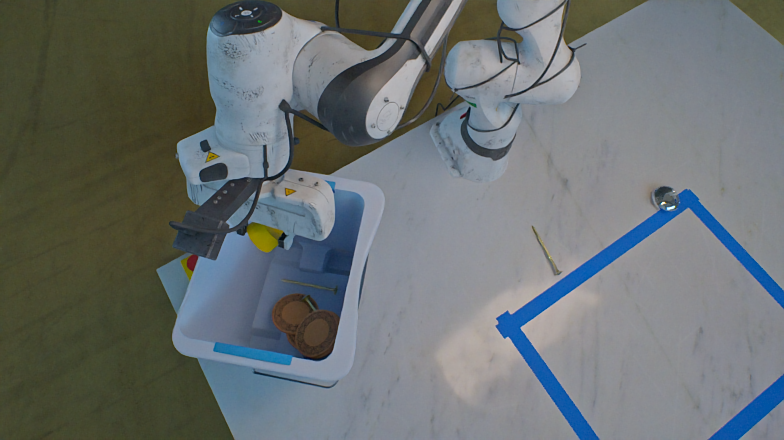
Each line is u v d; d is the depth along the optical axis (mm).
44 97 2304
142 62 2396
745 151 1236
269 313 1034
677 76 1329
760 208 1173
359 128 494
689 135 1253
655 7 1429
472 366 1016
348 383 999
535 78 853
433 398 990
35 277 1957
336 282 1064
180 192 2118
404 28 494
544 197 1175
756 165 1221
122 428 1742
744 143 1246
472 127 1032
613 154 1227
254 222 671
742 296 1085
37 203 2086
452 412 980
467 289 1082
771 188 1195
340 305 1044
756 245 1135
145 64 2391
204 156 526
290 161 527
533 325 1052
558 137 1244
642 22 1405
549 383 1005
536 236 1130
